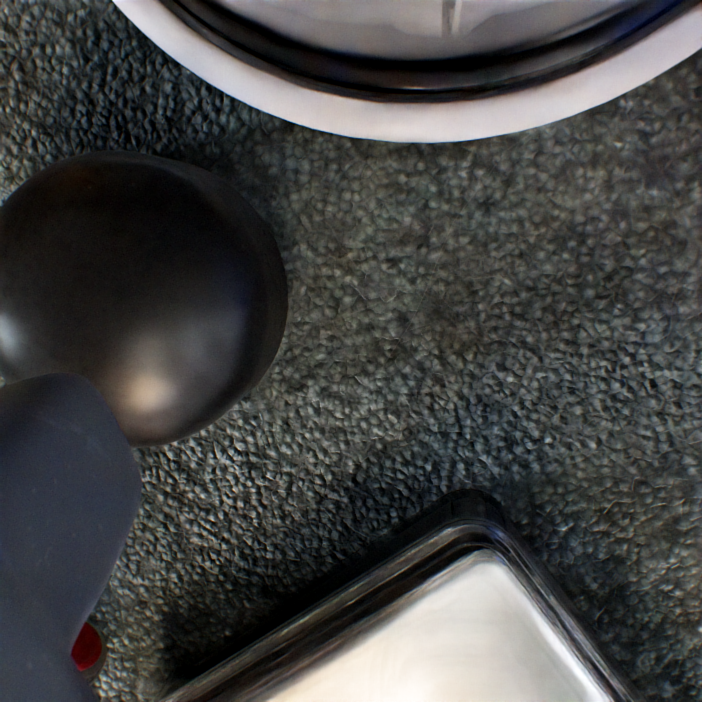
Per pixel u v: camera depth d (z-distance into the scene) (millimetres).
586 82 124
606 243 138
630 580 152
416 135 132
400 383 150
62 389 57
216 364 122
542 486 150
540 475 150
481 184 139
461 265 143
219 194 127
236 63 132
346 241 145
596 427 146
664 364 141
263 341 130
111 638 176
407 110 129
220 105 143
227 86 135
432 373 148
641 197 135
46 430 51
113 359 118
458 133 130
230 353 123
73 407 56
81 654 167
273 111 135
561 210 137
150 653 175
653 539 149
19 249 118
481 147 137
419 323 147
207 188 124
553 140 135
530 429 148
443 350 147
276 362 153
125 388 120
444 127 130
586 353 143
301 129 141
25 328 120
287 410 155
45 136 150
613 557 151
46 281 117
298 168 143
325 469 157
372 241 144
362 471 156
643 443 145
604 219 137
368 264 145
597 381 144
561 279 140
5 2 145
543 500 151
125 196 117
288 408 155
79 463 53
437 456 152
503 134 136
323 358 151
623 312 140
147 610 172
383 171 141
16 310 120
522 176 137
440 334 146
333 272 147
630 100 131
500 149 137
